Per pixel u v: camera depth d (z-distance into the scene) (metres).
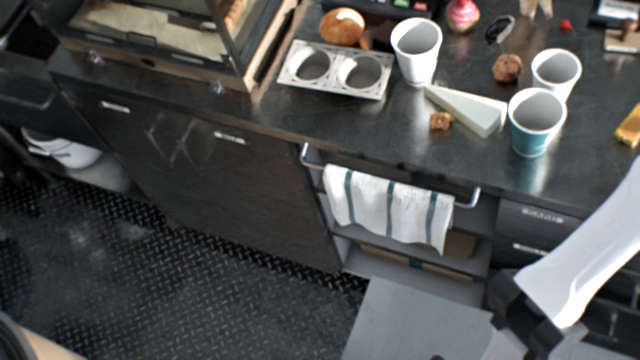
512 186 1.152
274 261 2.156
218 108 1.333
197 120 1.389
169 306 2.137
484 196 1.477
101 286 2.210
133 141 1.647
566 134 1.184
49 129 1.831
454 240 1.676
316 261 1.956
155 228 2.285
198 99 1.353
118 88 1.402
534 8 1.304
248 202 1.723
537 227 1.233
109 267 2.240
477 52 1.301
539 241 1.281
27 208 2.409
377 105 1.277
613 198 0.628
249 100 1.331
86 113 1.600
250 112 1.316
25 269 2.287
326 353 1.986
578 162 1.154
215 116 1.338
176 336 2.085
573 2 1.324
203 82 1.372
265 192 1.611
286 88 1.331
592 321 1.544
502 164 1.175
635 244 0.617
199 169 1.532
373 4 1.358
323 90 1.315
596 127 1.182
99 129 1.664
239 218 1.872
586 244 0.634
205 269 2.181
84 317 2.165
